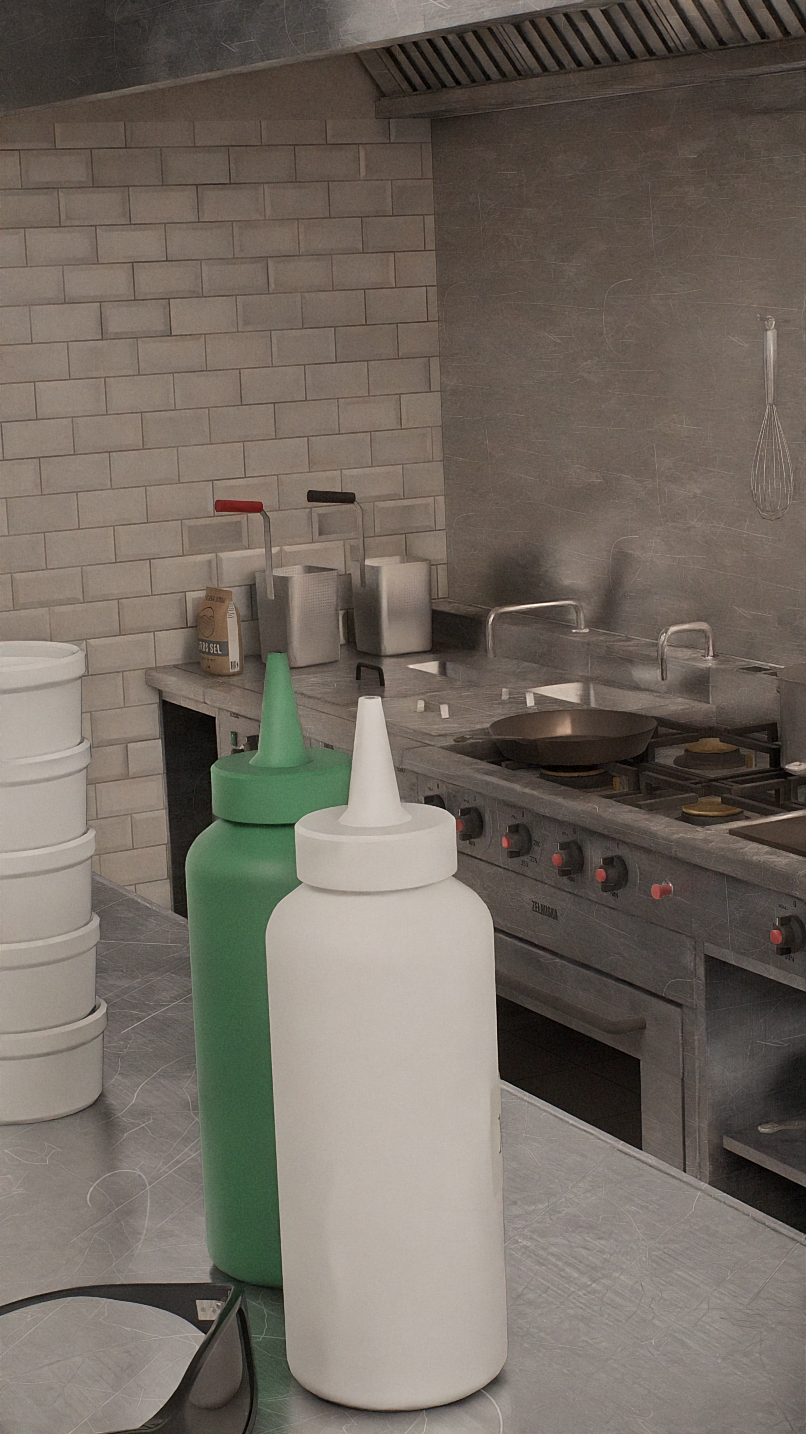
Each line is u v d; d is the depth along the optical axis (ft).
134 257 16.701
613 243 15.819
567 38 15.112
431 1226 2.136
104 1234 2.594
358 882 2.108
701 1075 11.983
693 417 15.295
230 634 16.681
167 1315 2.389
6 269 16.288
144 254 16.732
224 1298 2.196
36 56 14.416
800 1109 12.260
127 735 17.146
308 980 2.112
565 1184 2.681
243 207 17.030
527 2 9.880
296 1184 2.165
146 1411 2.192
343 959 2.093
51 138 16.315
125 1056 3.172
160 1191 2.708
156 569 17.083
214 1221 2.462
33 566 16.654
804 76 13.991
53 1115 2.946
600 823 12.289
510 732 13.997
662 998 12.230
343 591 17.799
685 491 15.460
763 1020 12.074
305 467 17.522
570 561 16.703
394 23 10.807
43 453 16.580
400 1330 2.145
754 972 12.007
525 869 13.160
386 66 17.040
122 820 17.214
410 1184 2.125
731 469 15.021
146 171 16.660
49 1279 2.485
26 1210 2.669
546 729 14.134
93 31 13.656
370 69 17.247
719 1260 2.466
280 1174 2.194
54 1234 2.600
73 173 16.419
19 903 2.888
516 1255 2.498
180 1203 2.671
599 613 16.471
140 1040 3.235
